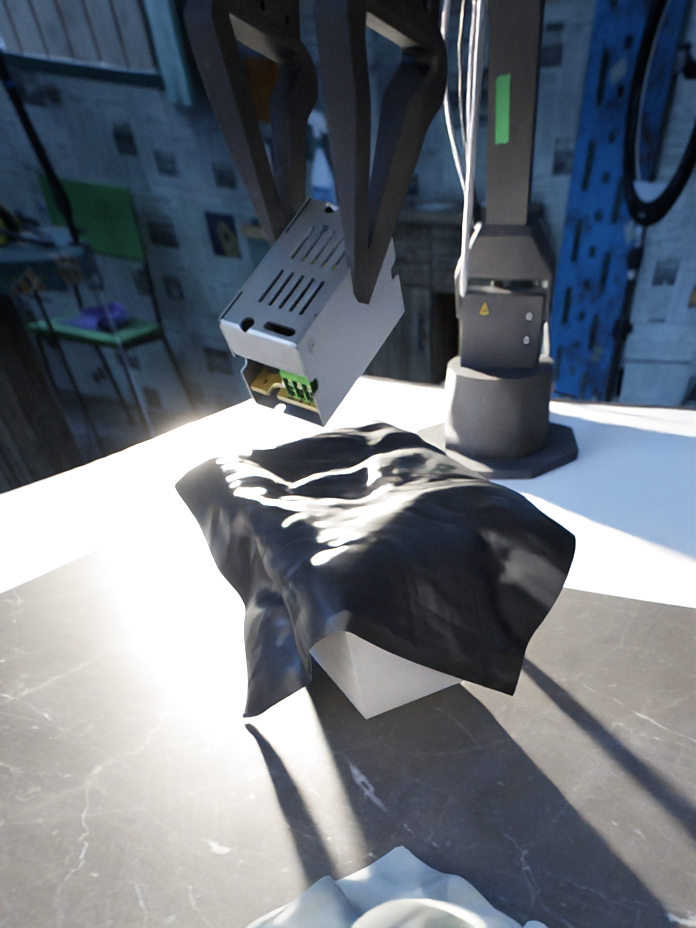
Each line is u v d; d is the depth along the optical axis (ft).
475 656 1.197
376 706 1.359
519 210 2.119
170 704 1.412
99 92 9.411
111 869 1.079
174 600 1.748
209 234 9.790
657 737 1.320
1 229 7.119
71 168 10.140
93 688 1.452
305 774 1.245
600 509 2.196
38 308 11.809
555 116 7.581
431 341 8.529
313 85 1.088
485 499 1.190
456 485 1.213
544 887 1.040
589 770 1.248
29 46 18.725
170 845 1.115
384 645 1.086
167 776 1.243
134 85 9.191
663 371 8.423
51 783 1.230
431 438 2.655
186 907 1.020
